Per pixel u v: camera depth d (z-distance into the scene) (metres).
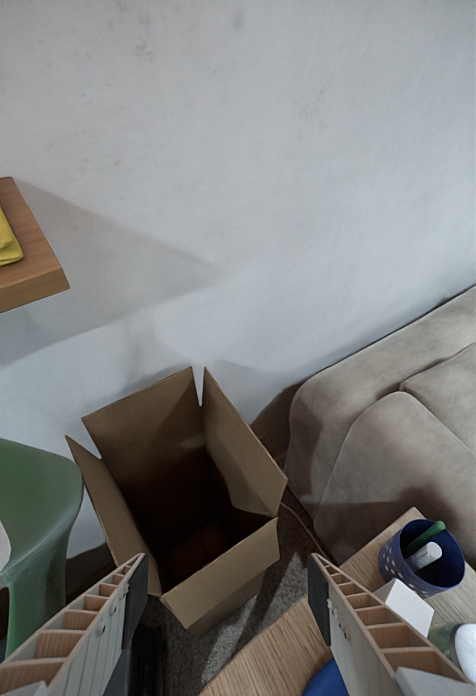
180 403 0.741
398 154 0.682
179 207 0.506
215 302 0.665
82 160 0.405
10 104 0.349
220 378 0.834
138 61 0.378
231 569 0.640
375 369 0.926
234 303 0.695
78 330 0.544
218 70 0.423
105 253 0.490
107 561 1.140
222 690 0.483
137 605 0.153
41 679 0.099
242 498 0.809
